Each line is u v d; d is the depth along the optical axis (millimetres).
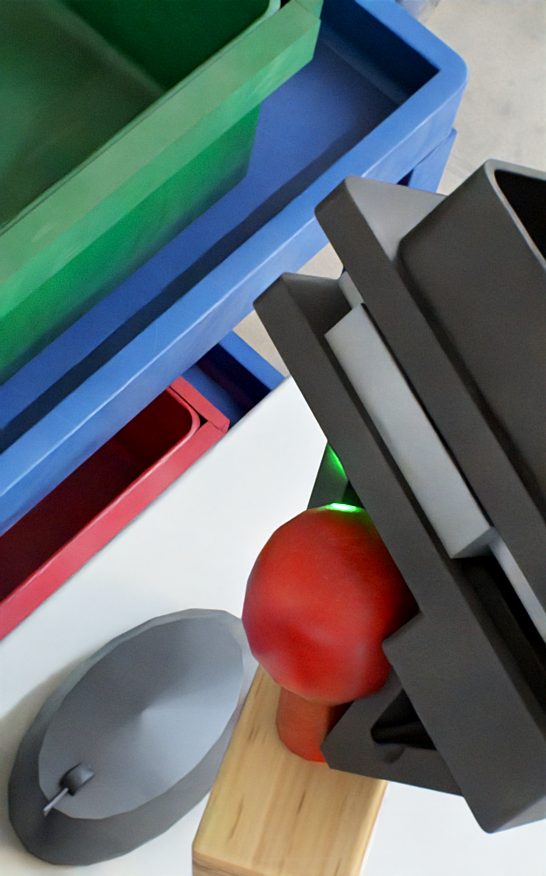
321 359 291
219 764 648
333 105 810
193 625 655
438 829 666
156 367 724
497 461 272
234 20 722
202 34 745
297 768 333
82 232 653
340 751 318
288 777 332
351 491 321
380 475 284
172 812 640
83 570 690
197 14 738
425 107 779
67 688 647
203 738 639
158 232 748
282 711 329
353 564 291
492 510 273
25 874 642
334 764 321
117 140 659
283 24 687
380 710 303
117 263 737
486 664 273
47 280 694
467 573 286
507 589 286
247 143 757
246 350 1110
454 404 277
